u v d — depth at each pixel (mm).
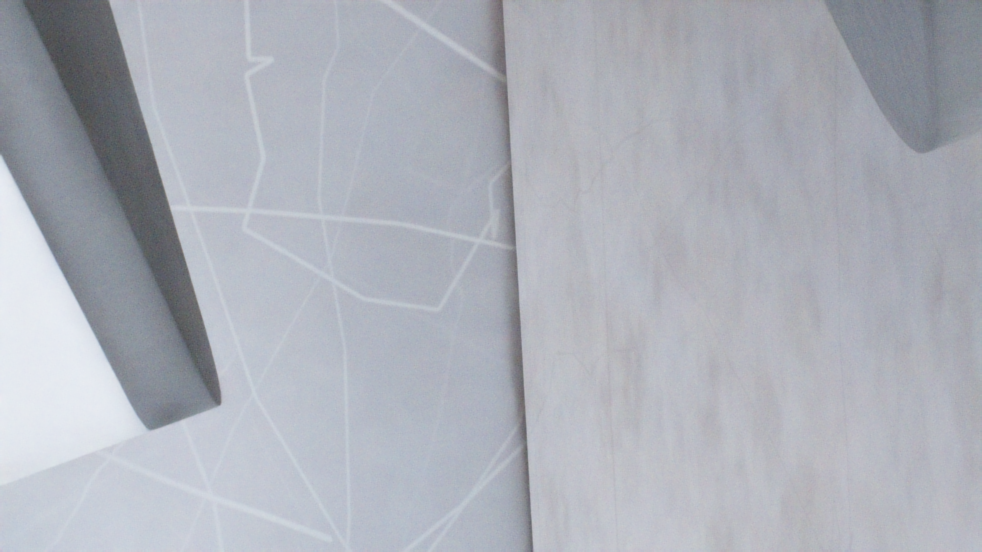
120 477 216
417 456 223
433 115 225
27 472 61
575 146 174
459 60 225
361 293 222
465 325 225
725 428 152
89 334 57
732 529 152
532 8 181
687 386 157
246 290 220
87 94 55
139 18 218
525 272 185
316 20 222
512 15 185
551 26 177
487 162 226
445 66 225
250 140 220
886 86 64
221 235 219
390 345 223
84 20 61
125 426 60
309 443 221
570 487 178
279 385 220
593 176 171
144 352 58
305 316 221
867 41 64
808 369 141
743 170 148
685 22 155
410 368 223
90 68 58
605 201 169
